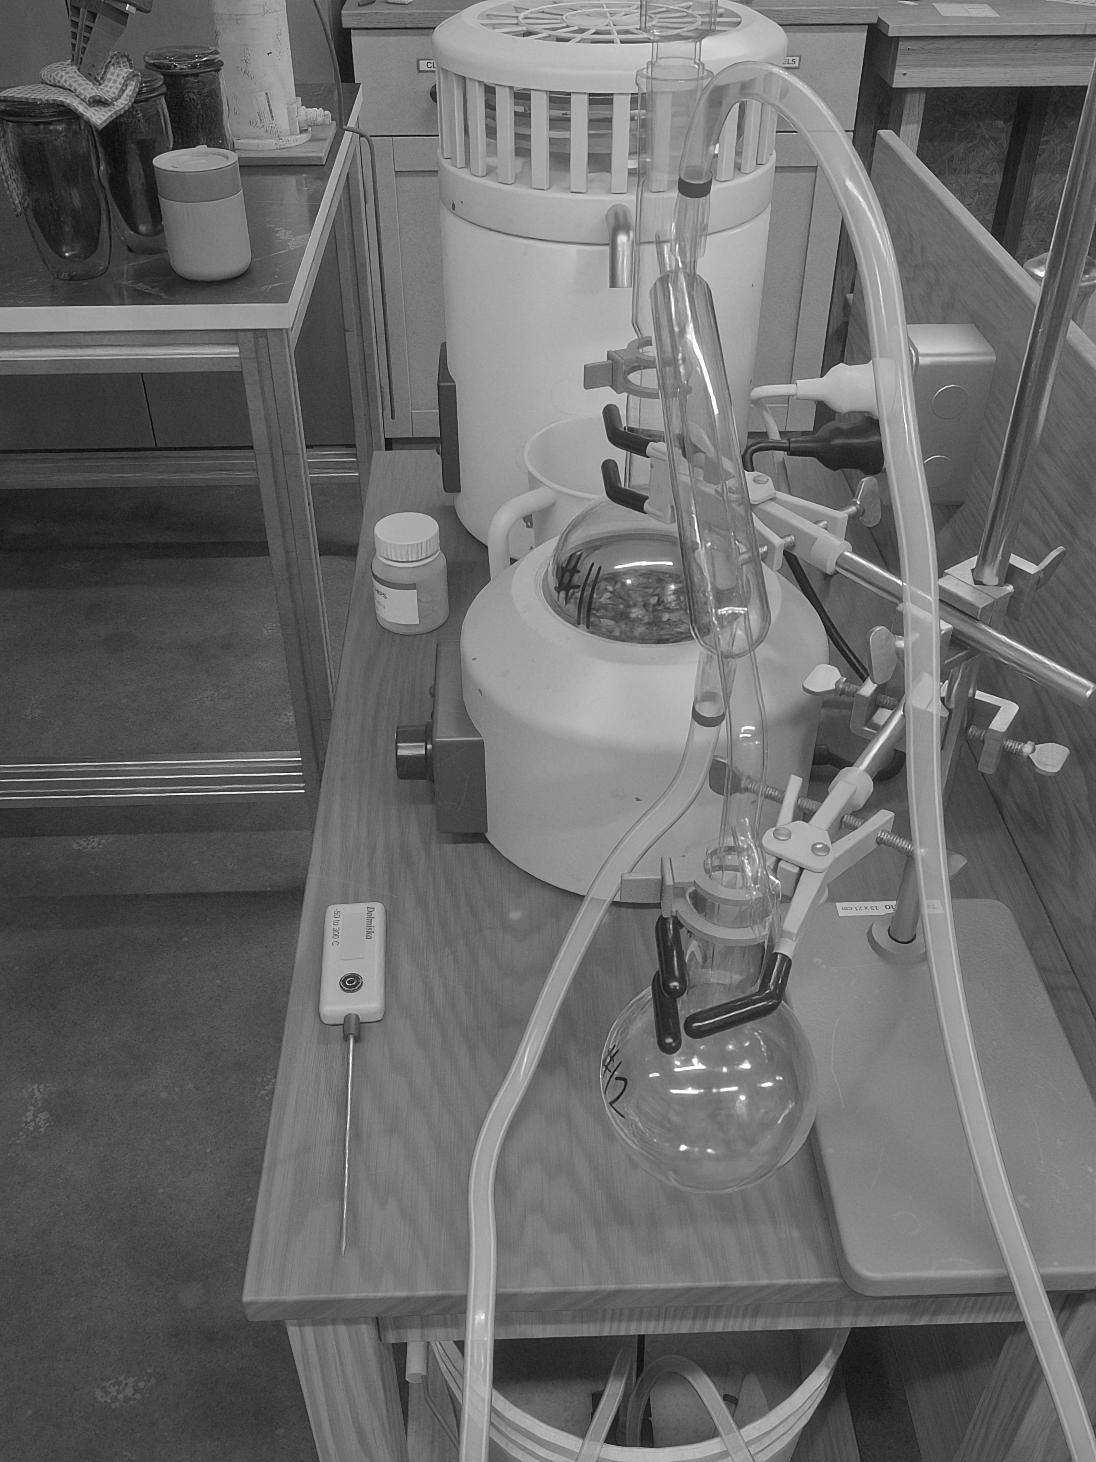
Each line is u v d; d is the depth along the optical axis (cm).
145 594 245.4
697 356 87.6
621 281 78.0
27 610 241.1
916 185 90.4
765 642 65.5
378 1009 64.1
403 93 235.3
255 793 171.1
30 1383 129.9
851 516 59.6
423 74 233.5
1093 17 230.3
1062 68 233.6
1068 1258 52.8
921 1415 95.6
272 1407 128.0
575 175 79.1
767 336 266.4
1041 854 71.6
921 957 65.2
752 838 69.0
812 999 63.4
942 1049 61.0
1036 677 49.7
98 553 257.3
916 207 90.6
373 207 247.4
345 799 78.1
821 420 304.5
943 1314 60.0
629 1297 54.4
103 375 269.6
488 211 82.9
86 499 274.9
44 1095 156.9
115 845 191.3
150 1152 150.7
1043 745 56.5
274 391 136.9
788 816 52.1
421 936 69.4
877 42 243.1
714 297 85.7
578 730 63.5
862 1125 57.7
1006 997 63.4
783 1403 79.9
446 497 107.8
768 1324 60.0
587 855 68.1
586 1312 58.8
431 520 89.9
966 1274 52.4
